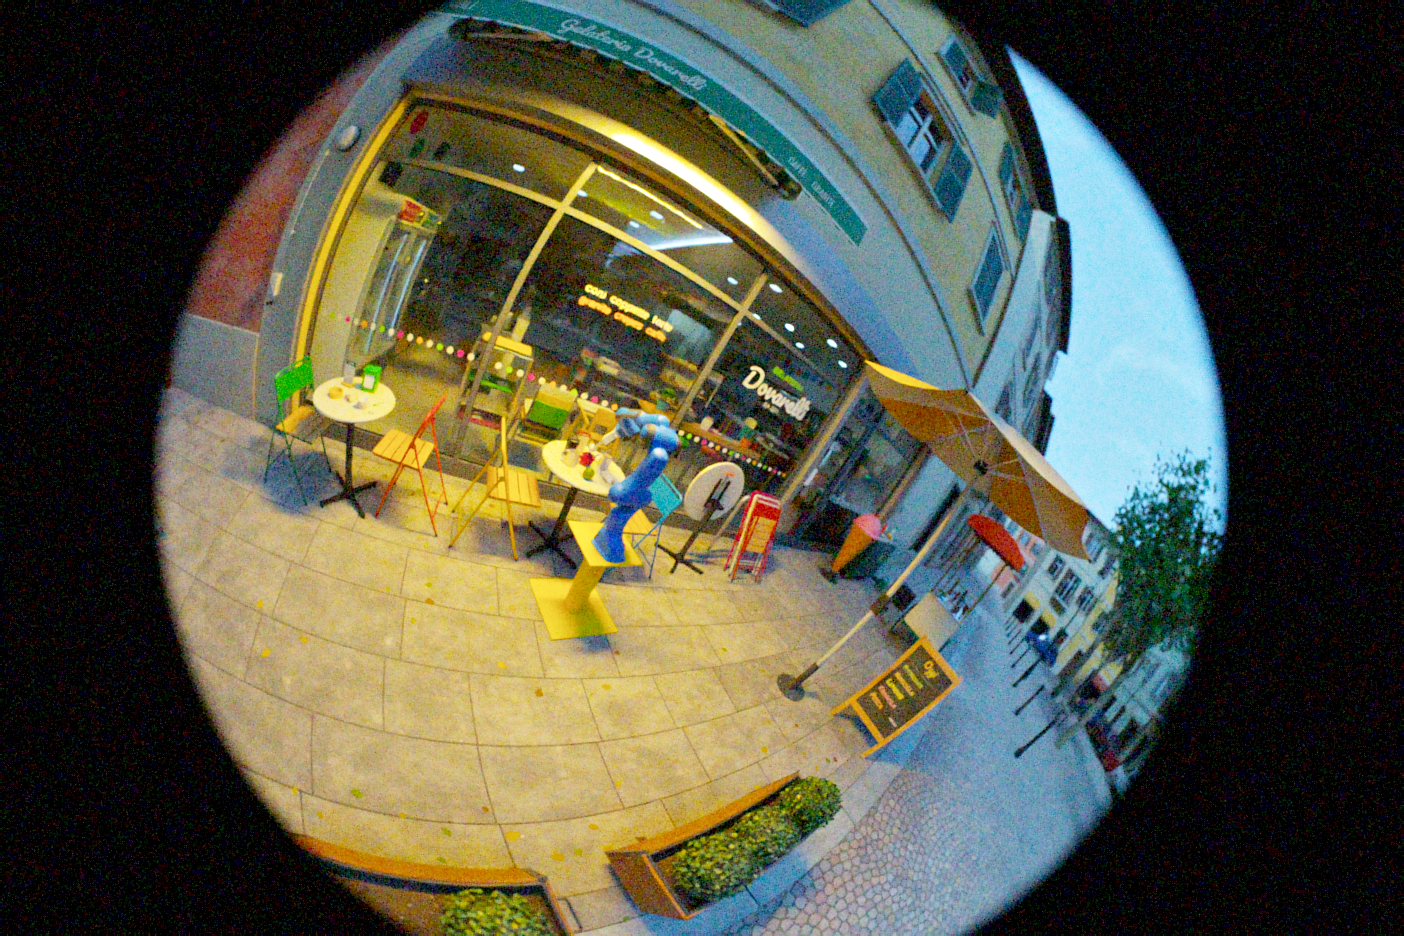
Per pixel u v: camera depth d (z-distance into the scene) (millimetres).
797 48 956
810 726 2004
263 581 581
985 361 4718
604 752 1265
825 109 1500
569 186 3328
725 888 423
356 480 1592
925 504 6822
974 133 1679
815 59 1055
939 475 6362
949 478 6871
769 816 764
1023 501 1656
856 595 4783
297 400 1253
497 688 1267
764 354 10119
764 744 1716
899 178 2133
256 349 729
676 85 657
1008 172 2215
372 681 816
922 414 2163
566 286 9710
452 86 517
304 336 1076
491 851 506
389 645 1030
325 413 969
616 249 6445
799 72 1181
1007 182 2374
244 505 639
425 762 697
